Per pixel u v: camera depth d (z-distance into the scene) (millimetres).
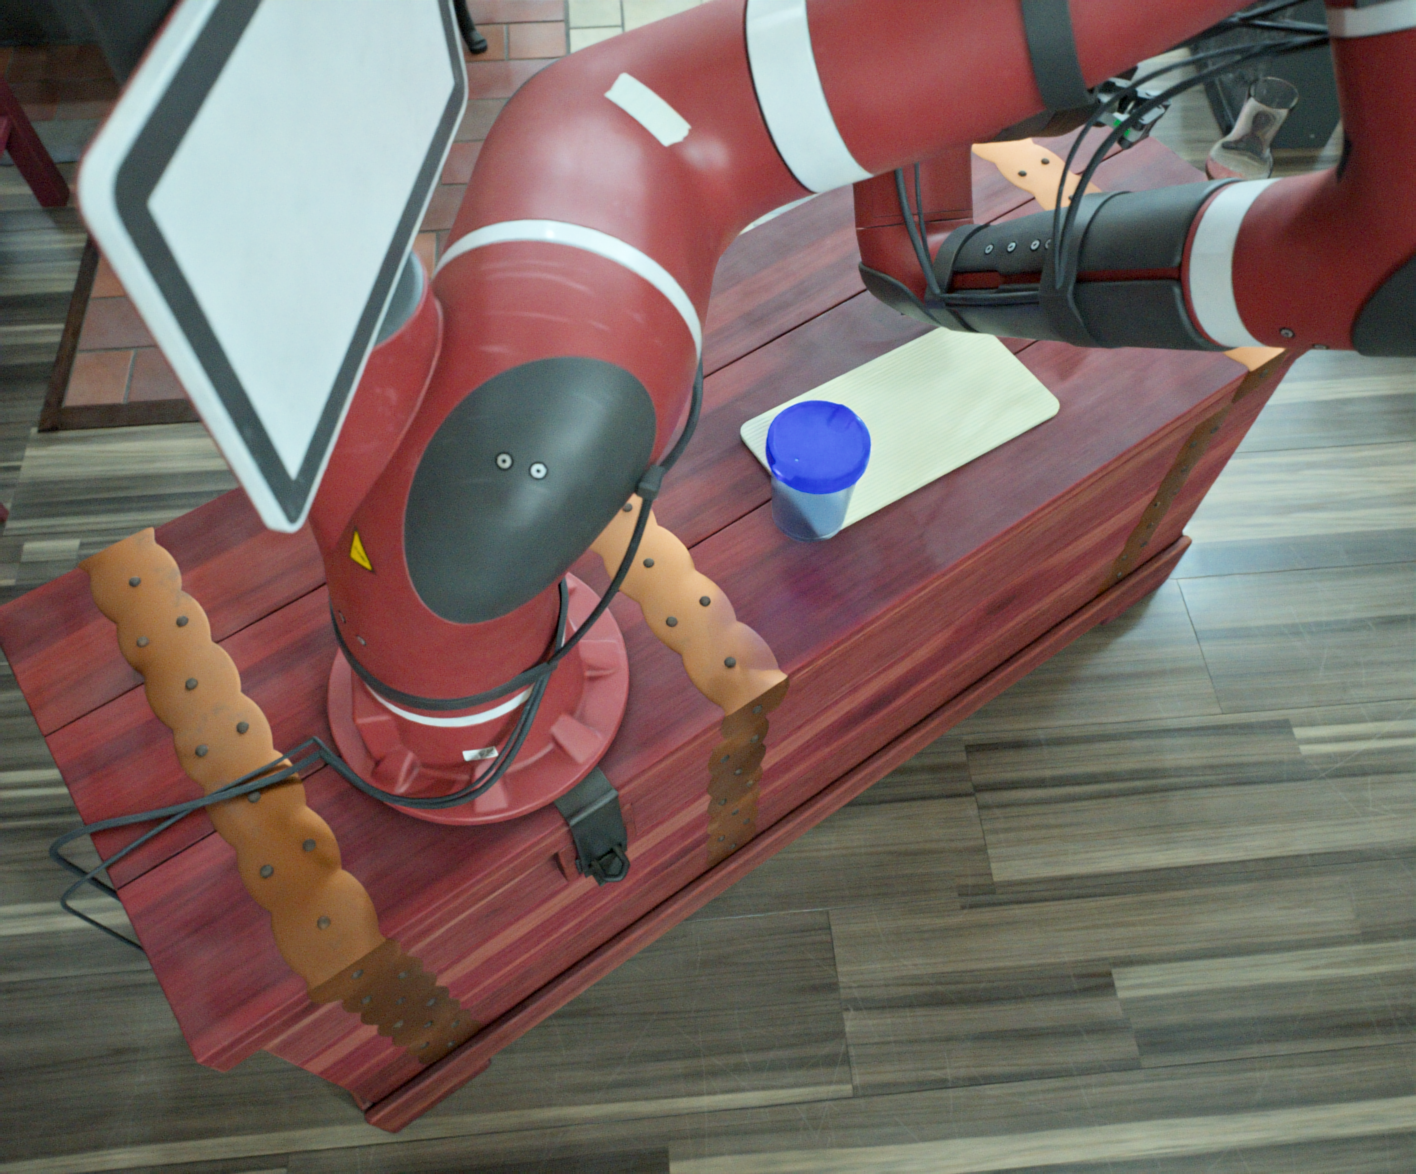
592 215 531
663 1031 1204
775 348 998
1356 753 1371
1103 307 671
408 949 778
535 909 937
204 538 892
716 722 822
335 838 773
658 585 874
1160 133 1933
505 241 522
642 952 1244
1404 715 1397
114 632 850
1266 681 1418
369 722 741
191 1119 1156
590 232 526
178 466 1562
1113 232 657
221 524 899
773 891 1279
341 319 439
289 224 387
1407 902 1282
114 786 790
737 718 837
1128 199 668
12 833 1302
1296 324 580
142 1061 1183
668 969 1236
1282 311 580
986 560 929
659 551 890
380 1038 938
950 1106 1171
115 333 1665
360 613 606
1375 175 505
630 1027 1205
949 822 1322
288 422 405
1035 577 1127
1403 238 506
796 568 885
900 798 1336
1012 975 1237
